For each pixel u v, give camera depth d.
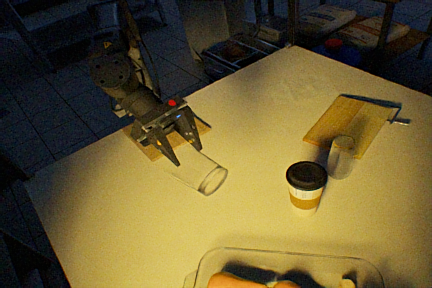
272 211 0.805
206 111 1.127
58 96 2.699
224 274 0.648
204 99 1.179
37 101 2.689
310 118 1.027
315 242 0.732
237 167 0.924
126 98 0.568
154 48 3.073
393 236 0.716
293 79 1.188
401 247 0.697
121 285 0.725
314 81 1.161
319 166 0.683
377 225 0.740
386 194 0.794
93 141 2.215
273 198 0.832
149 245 0.786
